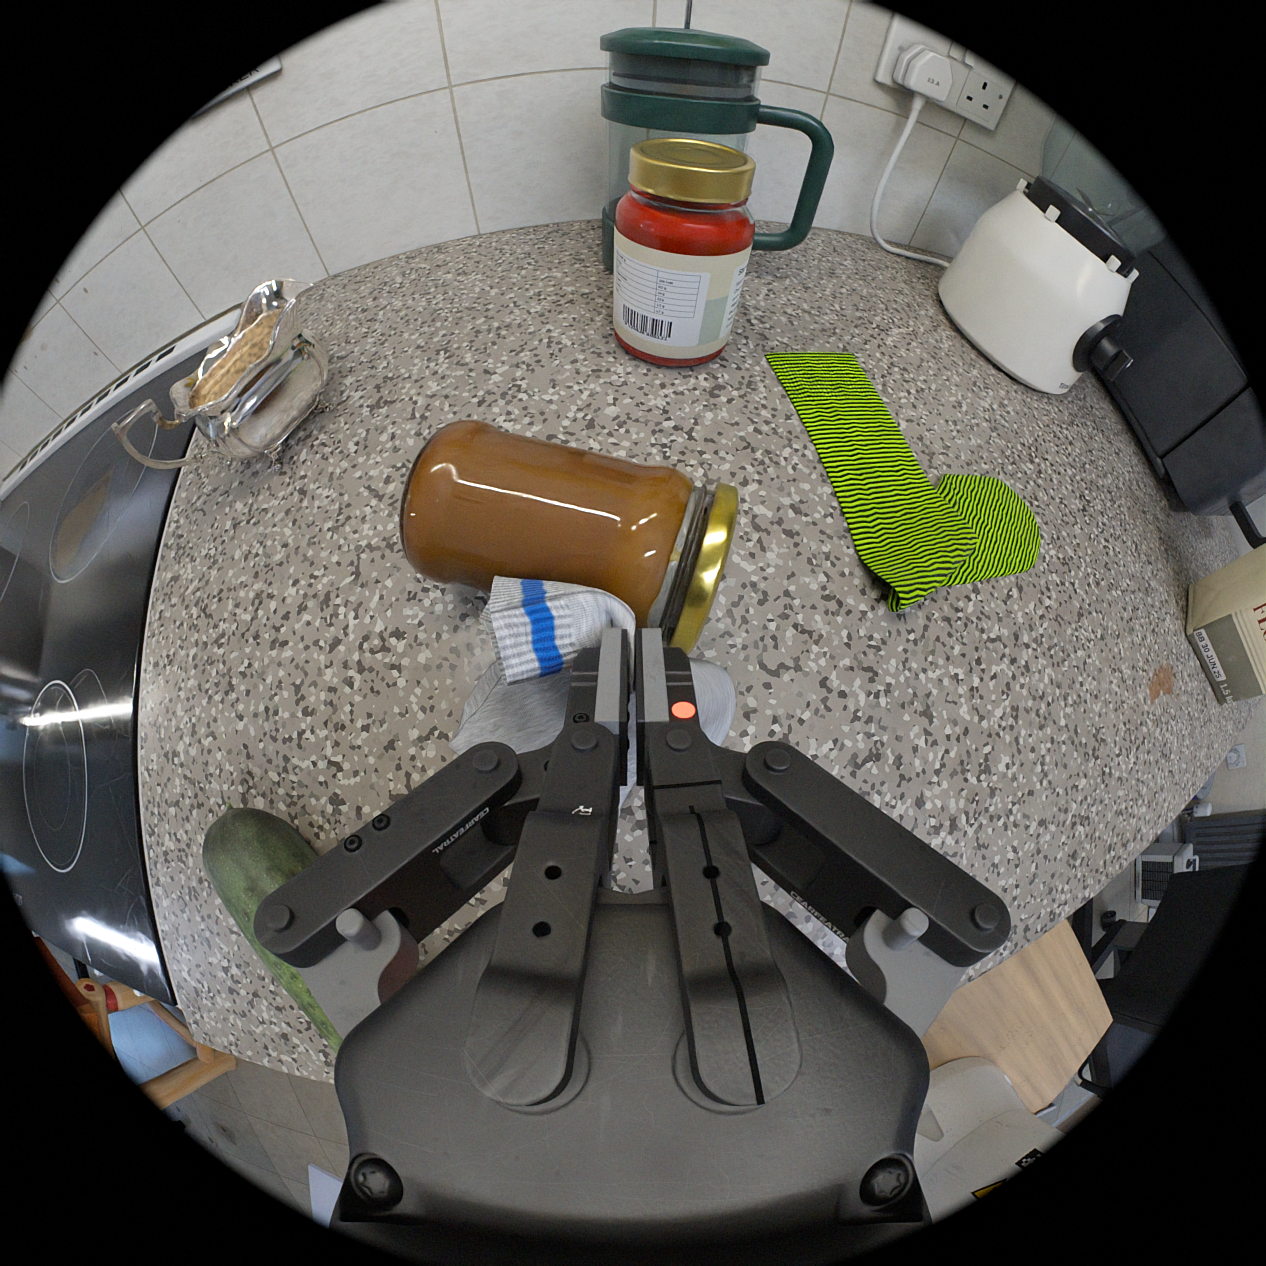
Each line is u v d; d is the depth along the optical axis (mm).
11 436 210
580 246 306
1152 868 830
